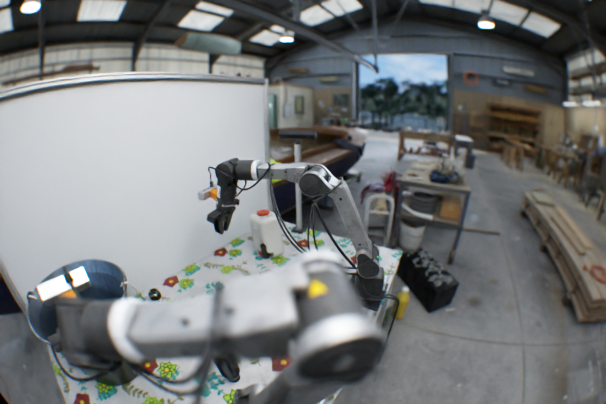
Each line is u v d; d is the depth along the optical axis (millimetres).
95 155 484
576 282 832
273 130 4002
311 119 12228
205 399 318
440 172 1890
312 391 154
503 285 1395
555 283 1145
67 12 3016
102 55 5794
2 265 171
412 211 1973
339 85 11415
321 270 167
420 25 8496
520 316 1020
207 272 792
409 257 1693
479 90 7876
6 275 175
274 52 12094
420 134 5629
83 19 3791
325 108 11875
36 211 316
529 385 472
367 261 575
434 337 1116
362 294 623
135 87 564
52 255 350
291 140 4512
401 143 5991
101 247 506
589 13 1664
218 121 885
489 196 3352
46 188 348
